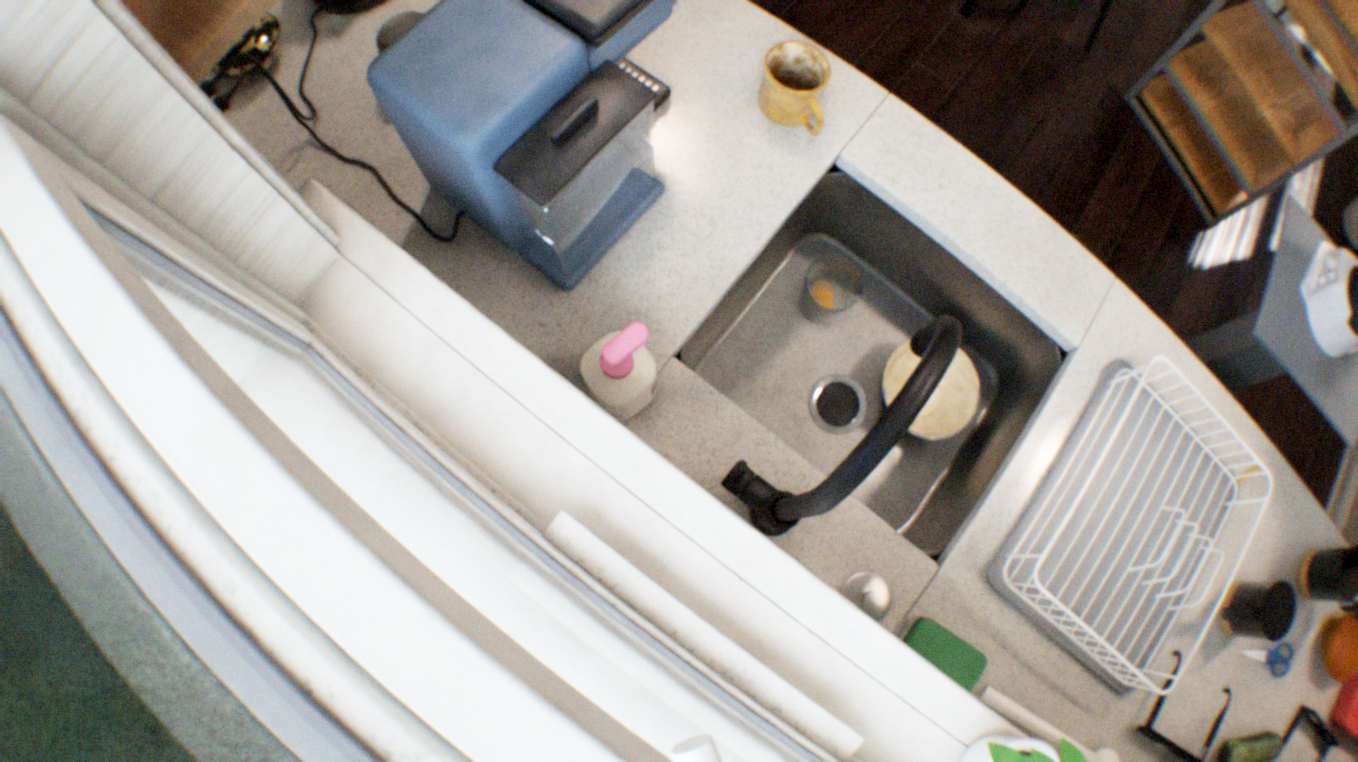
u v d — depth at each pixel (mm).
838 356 1160
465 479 629
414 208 971
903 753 651
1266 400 1867
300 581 218
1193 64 1765
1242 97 1755
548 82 691
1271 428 1854
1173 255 1932
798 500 688
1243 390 1871
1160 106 1944
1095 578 899
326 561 219
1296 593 892
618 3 689
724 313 1079
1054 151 1974
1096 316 955
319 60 1010
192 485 223
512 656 233
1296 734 854
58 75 300
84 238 238
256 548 220
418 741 212
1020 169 1962
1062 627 857
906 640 866
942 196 977
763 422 1145
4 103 258
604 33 702
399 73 681
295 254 652
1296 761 846
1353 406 968
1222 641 883
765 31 1015
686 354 1008
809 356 1160
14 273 235
